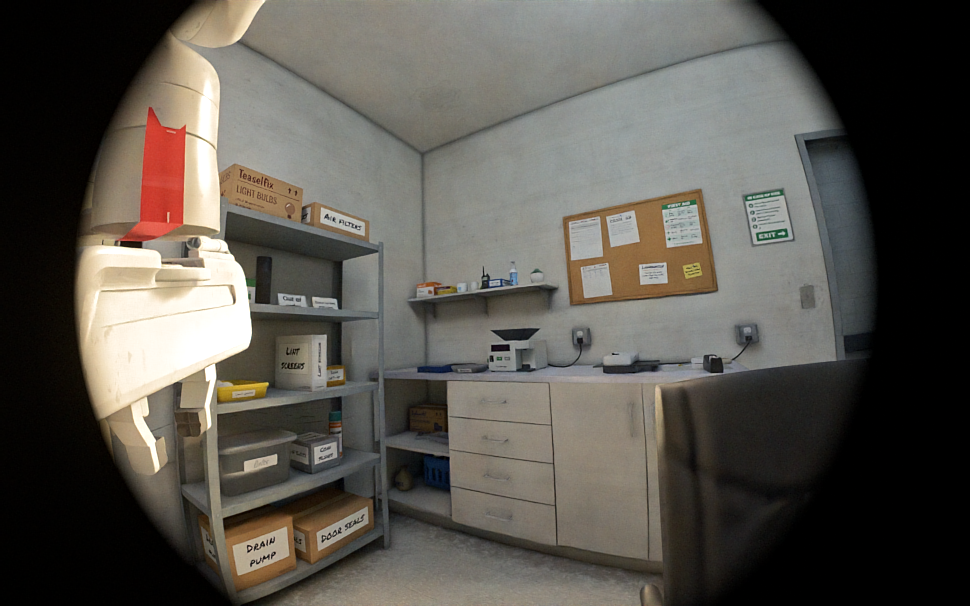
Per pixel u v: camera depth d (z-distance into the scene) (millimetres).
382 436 1789
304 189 2005
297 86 2010
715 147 1875
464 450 1834
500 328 2470
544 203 2401
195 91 172
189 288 199
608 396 1496
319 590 1321
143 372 148
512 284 2303
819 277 1551
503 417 1740
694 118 1947
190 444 1337
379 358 1841
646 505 1356
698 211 1888
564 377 1604
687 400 562
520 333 2005
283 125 1913
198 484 1286
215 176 194
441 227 2852
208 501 1067
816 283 1557
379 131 2615
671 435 548
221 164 1594
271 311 1374
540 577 1417
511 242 2501
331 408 1992
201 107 178
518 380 1720
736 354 1727
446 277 2769
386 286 2499
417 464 2505
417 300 2606
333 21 1654
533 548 1643
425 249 2916
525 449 1661
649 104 2094
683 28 1735
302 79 2044
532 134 2509
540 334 2312
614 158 2182
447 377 1940
